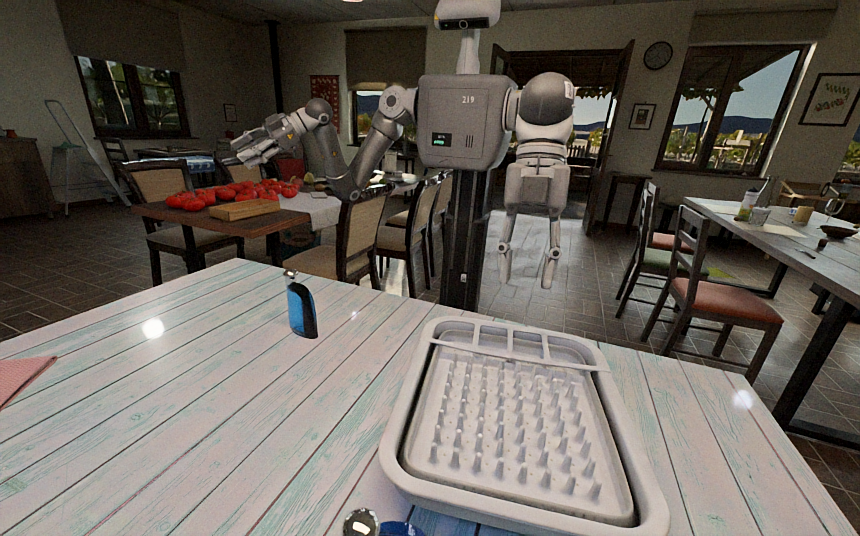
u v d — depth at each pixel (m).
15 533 0.364
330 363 0.648
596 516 0.352
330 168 1.106
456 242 1.382
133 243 3.480
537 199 0.439
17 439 0.466
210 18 5.741
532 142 0.455
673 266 2.076
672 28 4.235
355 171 1.204
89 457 0.447
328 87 6.209
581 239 4.503
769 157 4.299
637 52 4.433
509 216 0.480
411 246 2.421
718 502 0.437
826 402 1.830
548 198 0.454
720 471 0.478
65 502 0.395
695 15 4.107
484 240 1.389
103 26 4.511
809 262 1.565
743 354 2.211
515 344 0.641
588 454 0.446
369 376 0.621
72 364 0.608
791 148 4.170
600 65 6.880
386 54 5.628
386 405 0.558
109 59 4.622
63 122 4.346
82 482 0.417
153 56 5.083
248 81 6.595
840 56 3.789
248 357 0.652
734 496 0.445
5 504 0.389
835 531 0.411
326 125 0.983
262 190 2.096
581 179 8.440
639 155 4.773
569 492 0.390
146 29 4.946
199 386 0.575
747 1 3.924
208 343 0.685
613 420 0.475
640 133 4.690
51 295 2.433
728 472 0.478
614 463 0.416
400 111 1.116
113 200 4.968
